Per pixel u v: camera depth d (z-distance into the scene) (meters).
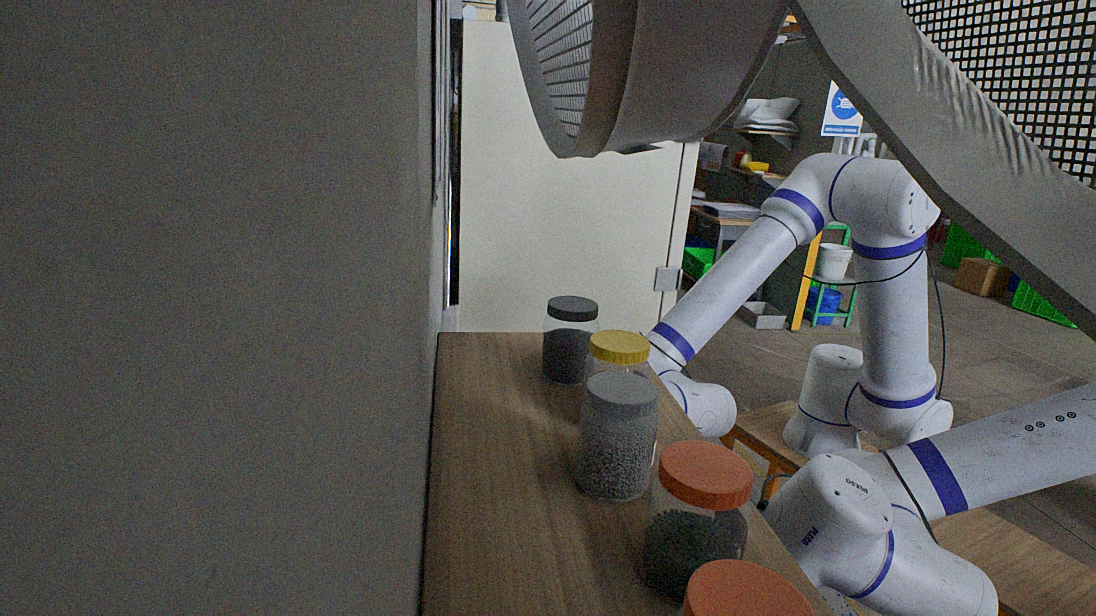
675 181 2.268
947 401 1.336
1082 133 0.067
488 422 0.571
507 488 0.476
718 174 5.960
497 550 0.409
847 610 0.960
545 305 2.366
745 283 1.149
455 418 0.574
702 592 0.269
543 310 2.373
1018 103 0.067
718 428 1.027
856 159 1.130
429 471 0.494
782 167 4.808
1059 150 0.064
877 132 0.071
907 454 0.758
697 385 1.032
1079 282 0.052
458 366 0.687
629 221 2.296
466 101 2.053
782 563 0.415
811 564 0.625
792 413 1.802
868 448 1.635
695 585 0.272
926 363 1.280
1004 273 6.023
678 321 1.138
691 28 0.200
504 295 2.325
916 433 1.320
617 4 0.186
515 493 0.470
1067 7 0.081
